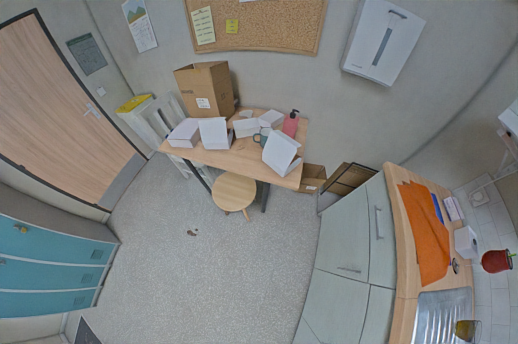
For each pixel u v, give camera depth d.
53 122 0.376
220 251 1.022
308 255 0.999
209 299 0.792
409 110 0.472
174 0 0.323
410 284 0.182
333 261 0.637
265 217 1.198
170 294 0.776
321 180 1.062
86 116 0.654
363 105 0.606
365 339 0.196
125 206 1.198
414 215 0.291
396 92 0.446
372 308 0.254
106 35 0.433
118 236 0.993
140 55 0.645
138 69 0.769
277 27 0.423
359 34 0.282
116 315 0.542
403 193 0.341
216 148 0.663
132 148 1.301
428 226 0.261
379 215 0.424
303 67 0.571
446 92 0.266
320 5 0.284
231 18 0.417
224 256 1.000
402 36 0.201
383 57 0.305
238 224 1.160
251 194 0.845
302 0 0.287
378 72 0.364
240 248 1.042
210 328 0.654
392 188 0.372
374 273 0.330
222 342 0.592
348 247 0.559
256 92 0.802
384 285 0.264
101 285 0.646
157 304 0.705
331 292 0.513
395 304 0.182
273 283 0.882
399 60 0.277
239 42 0.529
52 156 0.429
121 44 0.537
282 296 0.820
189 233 1.094
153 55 0.649
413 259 0.218
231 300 0.800
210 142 0.625
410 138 0.591
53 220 0.372
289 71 0.617
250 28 0.452
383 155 0.813
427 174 0.518
